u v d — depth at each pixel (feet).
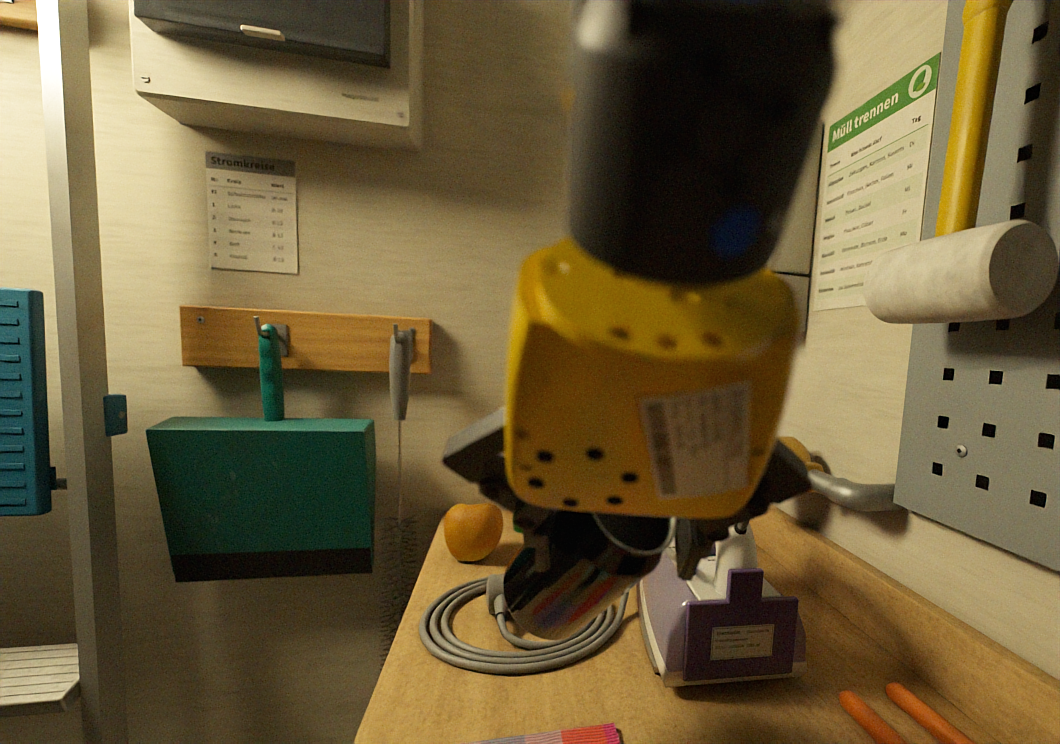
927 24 1.411
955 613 1.280
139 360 2.099
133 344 2.088
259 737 2.377
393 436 2.350
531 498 0.640
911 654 1.344
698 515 0.659
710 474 0.577
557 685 1.224
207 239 2.101
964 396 1.202
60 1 1.683
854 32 1.716
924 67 1.412
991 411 1.134
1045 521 1.015
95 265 1.829
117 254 2.041
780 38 0.278
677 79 0.282
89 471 1.805
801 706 1.190
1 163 1.929
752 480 0.597
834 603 1.662
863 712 1.122
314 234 2.184
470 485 2.453
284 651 2.357
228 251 2.118
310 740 2.430
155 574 2.204
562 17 2.297
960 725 1.152
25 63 1.910
